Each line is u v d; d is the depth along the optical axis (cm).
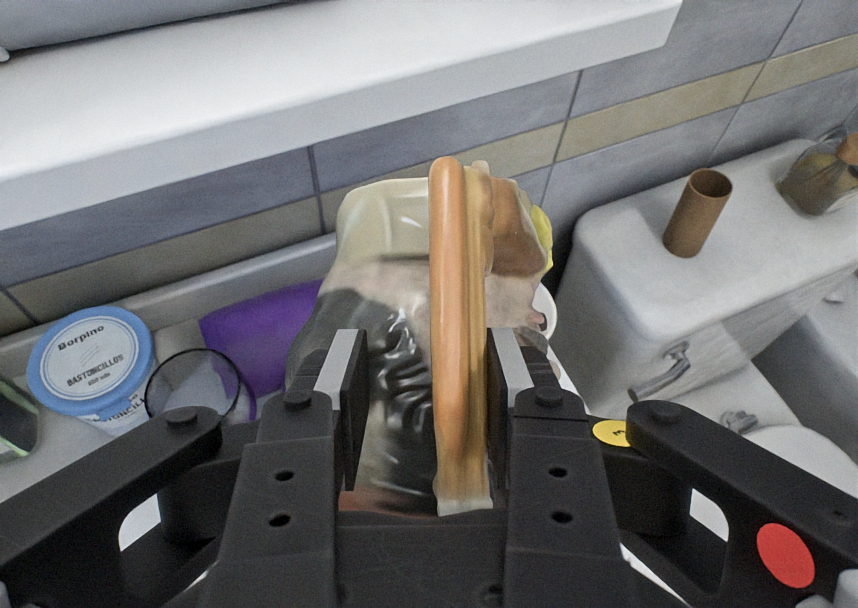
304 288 50.1
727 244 70.3
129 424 48.2
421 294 16.3
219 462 10.0
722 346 82.4
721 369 96.8
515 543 6.6
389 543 7.5
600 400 83.0
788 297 75.0
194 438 9.7
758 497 8.1
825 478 89.7
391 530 7.7
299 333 17.6
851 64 73.6
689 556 9.8
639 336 67.6
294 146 25.5
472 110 52.4
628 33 28.5
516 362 12.7
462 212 13.8
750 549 8.2
